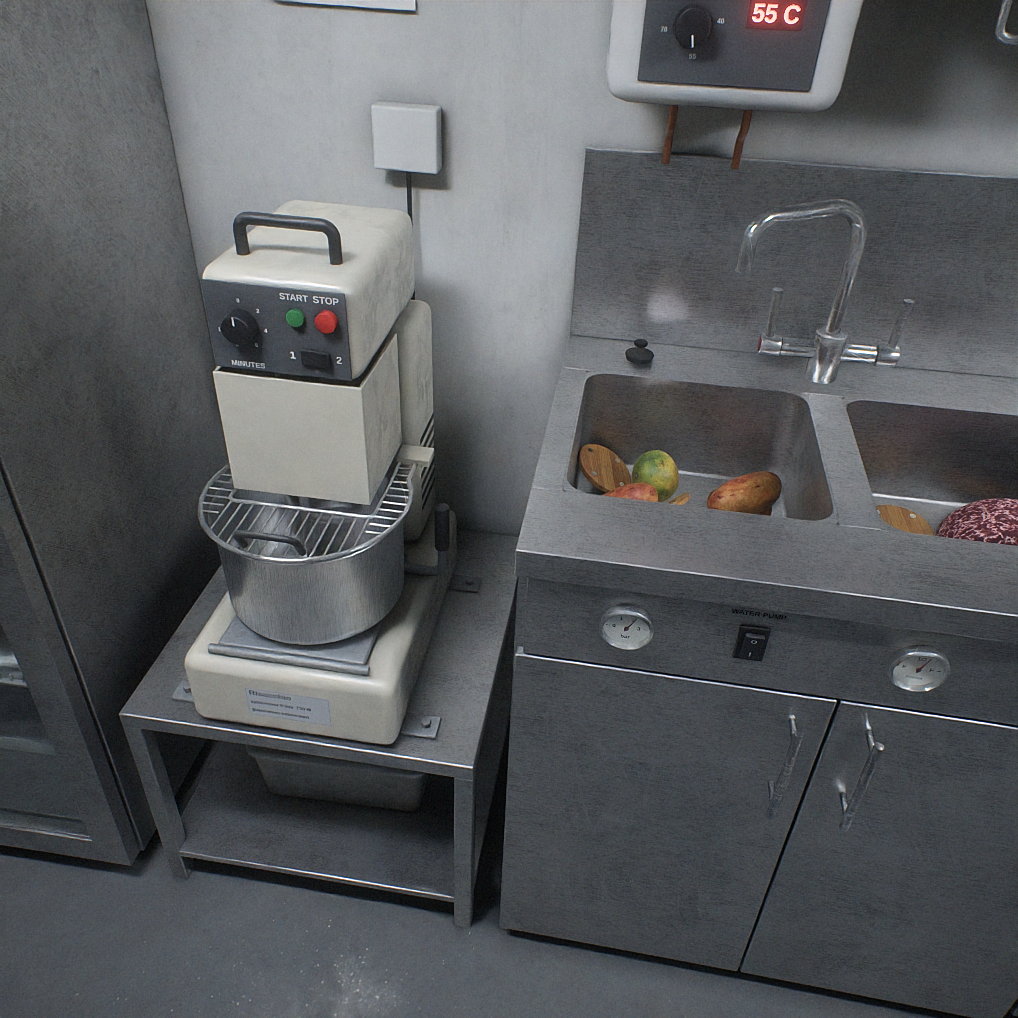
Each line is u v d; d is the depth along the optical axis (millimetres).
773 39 999
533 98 1284
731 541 1030
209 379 1622
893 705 1074
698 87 1042
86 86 1182
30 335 1129
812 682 1074
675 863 1334
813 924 1366
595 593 1047
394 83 1303
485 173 1357
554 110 1289
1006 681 1023
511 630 1866
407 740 1334
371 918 1571
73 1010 1437
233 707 1311
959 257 1306
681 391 1367
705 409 1379
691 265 1375
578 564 999
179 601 1614
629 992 1486
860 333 1396
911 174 1252
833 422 1266
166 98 1371
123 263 1310
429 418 1442
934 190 1259
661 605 1041
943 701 1057
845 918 1343
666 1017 1456
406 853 1576
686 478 1439
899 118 1226
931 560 1015
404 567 1429
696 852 1310
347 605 1228
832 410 1295
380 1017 1440
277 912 1575
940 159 1247
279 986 1474
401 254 1222
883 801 1177
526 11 1222
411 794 1598
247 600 1229
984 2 1137
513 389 1569
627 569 992
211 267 1063
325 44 1288
